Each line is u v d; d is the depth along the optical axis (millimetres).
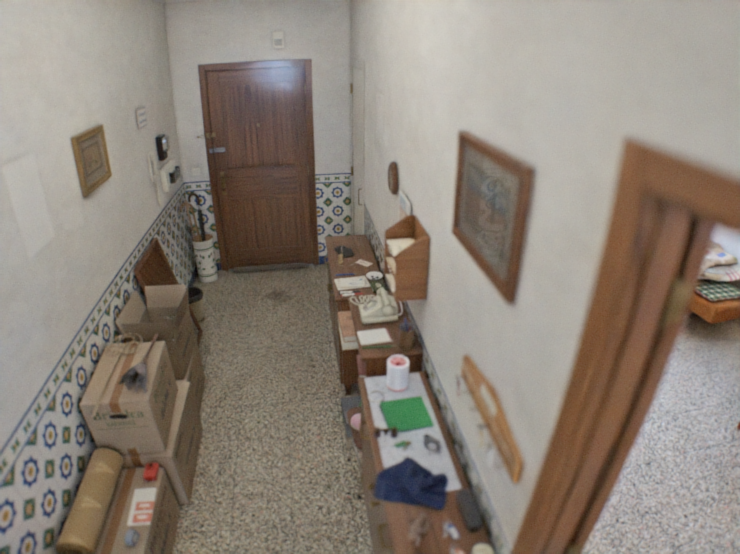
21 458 1523
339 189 4720
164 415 2268
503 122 1118
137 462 2162
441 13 1500
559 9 805
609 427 870
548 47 865
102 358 2303
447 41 1471
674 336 786
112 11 2569
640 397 855
